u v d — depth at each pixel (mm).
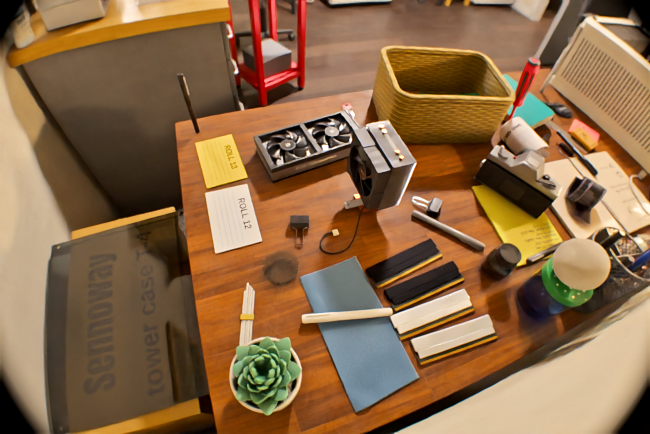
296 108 728
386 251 529
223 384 400
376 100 726
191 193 572
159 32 787
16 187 659
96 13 717
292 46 2317
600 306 455
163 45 818
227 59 928
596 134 757
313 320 443
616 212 604
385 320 461
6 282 556
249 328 442
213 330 439
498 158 567
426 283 494
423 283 493
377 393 404
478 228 568
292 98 1952
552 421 158
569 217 586
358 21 2634
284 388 338
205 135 659
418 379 419
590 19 737
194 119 632
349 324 455
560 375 267
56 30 707
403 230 555
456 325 458
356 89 2049
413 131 652
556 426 147
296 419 383
